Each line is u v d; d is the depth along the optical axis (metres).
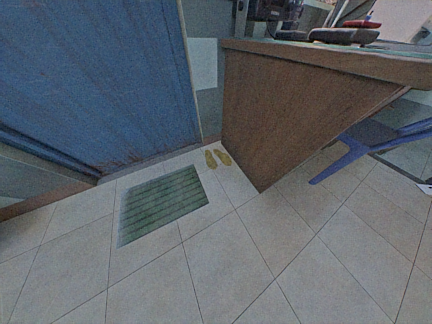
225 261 0.523
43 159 0.525
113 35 0.380
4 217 0.582
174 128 0.825
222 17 0.429
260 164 0.603
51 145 0.522
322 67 0.230
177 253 0.538
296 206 0.700
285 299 0.446
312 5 0.554
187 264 0.512
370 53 0.164
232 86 0.548
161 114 0.694
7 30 0.284
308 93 0.273
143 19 0.386
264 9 0.311
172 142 0.919
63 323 0.389
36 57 0.335
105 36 0.373
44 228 0.582
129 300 0.433
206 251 0.546
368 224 0.635
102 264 0.500
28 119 0.423
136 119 0.639
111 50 0.404
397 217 0.662
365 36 0.208
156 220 0.624
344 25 0.215
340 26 0.467
